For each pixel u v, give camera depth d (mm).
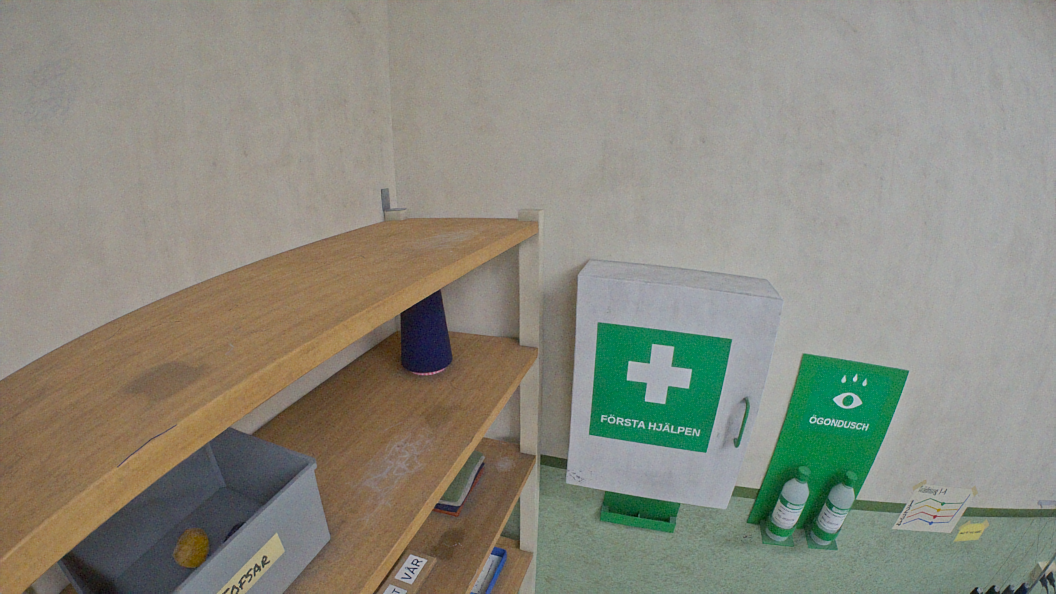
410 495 525
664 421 795
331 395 755
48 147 266
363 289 414
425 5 730
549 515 1198
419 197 934
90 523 145
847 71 511
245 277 510
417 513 497
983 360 578
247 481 488
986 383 588
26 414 201
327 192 742
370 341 949
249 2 453
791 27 519
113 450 175
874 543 855
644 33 631
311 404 727
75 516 137
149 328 353
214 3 399
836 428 792
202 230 511
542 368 969
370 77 772
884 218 596
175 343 310
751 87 605
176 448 200
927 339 636
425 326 769
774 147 637
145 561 383
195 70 421
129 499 170
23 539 108
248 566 331
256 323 341
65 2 201
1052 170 324
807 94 567
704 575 1100
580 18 656
